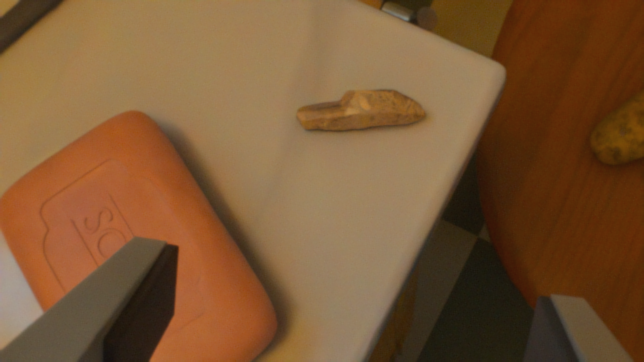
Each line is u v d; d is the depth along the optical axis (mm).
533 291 610
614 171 623
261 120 289
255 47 297
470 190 1096
